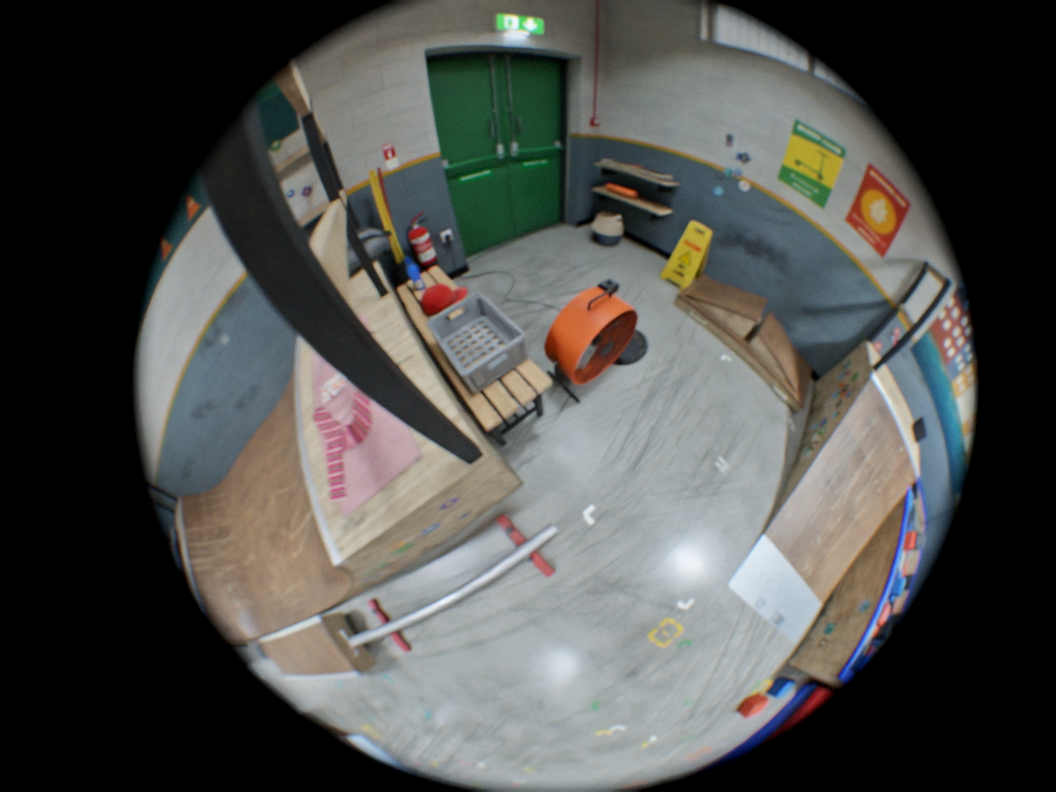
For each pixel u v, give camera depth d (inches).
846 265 28.00
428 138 35.35
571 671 23.54
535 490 44.50
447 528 31.79
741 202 46.57
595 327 38.42
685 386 55.94
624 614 30.79
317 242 6.54
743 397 54.05
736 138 31.00
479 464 21.10
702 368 58.71
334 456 19.80
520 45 17.93
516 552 31.01
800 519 32.57
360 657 14.31
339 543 15.07
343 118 15.11
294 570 23.50
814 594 20.32
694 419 51.44
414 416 11.13
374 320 30.80
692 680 17.49
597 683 21.18
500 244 90.17
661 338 63.70
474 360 38.43
